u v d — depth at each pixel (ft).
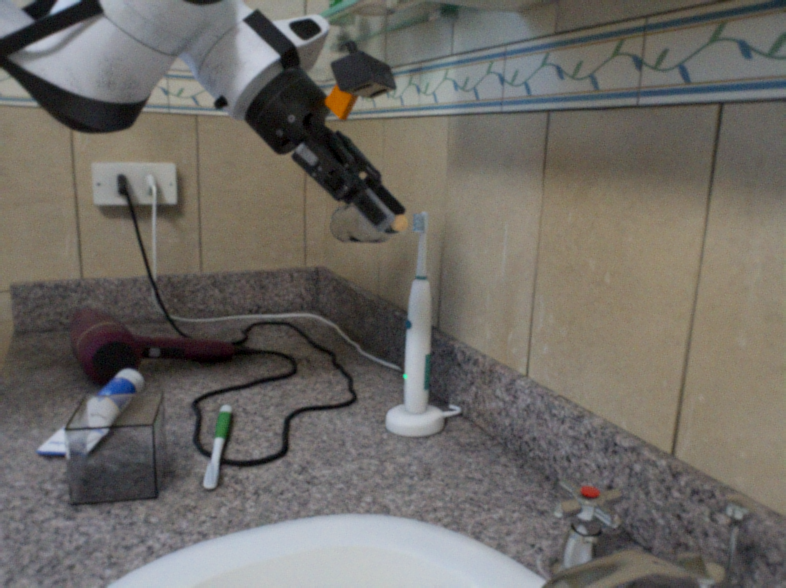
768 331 1.528
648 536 1.818
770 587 1.493
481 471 2.244
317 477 2.168
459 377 2.701
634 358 1.910
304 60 2.145
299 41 2.029
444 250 2.878
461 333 2.791
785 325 1.490
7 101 3.399
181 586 1.574
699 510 1.657
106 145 3.645
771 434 1.537
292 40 2.013
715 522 1.616
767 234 1.515
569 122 2.096
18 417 2.545
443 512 1.987
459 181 2.729
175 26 1.725
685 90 1.688
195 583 1.593
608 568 1.231
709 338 1.675
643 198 1.841
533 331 2.337
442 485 2.144
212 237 4.003
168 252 3.910
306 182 4.187
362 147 3.630
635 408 1.919
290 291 4.225
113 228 3.750
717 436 1.671
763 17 1.486
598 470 1.983
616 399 1.987
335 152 1.990
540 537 1.876
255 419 2.599
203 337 3.637
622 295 1.937
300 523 1.844
